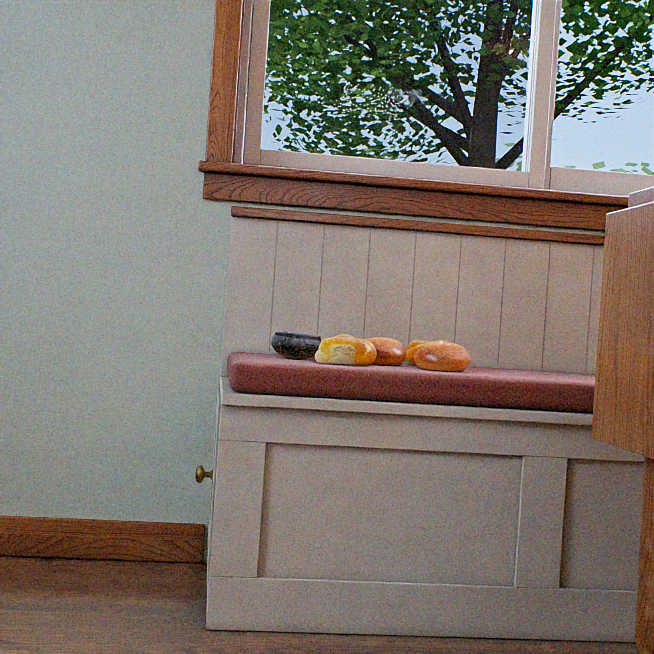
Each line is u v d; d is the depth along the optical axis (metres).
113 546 2.053
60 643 1.530
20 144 2.034
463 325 2.124
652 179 2.332
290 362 1.711
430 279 2.114
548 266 2.144
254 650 1.557
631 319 1.387
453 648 1.632
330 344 1.732
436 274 2.116
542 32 2.262
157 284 2.069
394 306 2.106
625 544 1.735
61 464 2.051
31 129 2.036
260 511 1.651
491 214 2.137
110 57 2.053
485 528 1.706
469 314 2.125
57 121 2.042
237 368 1.639
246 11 2.174
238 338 2.068
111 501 2.063
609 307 1.467
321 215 2.070
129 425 2.066
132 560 2.060
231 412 1.644
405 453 1.688
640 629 1.406
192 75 2.073
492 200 2.137
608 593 1.721
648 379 1.321
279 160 2.196
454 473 1.698
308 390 1.652
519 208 2.144
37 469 2.045
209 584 1.641
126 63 2.057
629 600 1.726
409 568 1.691
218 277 2.084
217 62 2.062
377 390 1.664
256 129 2.189
